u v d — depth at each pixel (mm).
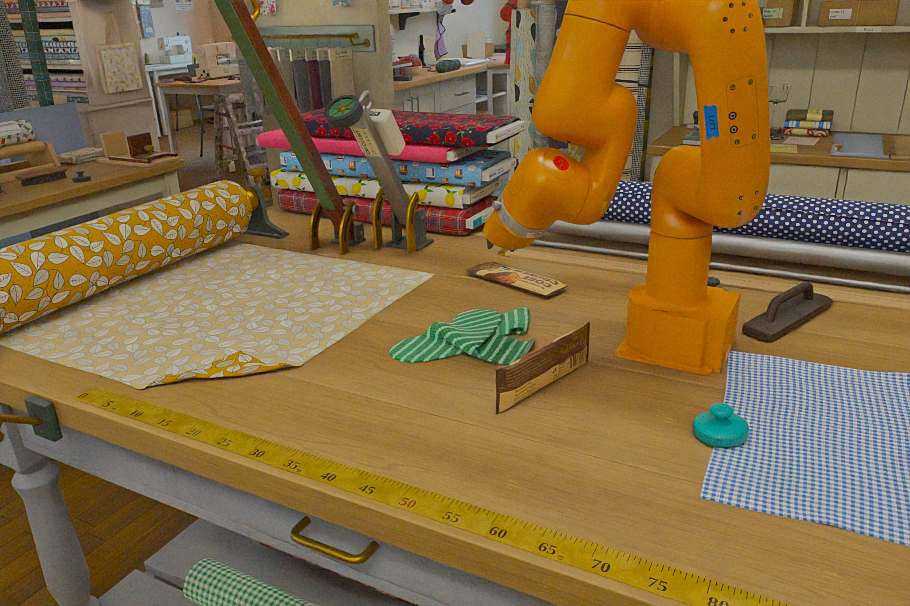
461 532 685
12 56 2808
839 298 1147
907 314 1095
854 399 877
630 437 820
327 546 834
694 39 742
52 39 4650
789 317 1058
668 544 661
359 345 1062
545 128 841
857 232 1208
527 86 2700
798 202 1252
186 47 8354
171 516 2069
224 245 1508
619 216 1397
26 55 4834
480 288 1252
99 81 4589
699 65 749
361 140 1296
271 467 791
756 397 889
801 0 2465
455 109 5194
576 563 642
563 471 767
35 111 2829
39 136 2859
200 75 6445
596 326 1094
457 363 1000
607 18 788
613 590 613
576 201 860
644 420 852
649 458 783
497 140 1426
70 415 941
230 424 875
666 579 621
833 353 989
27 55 4829
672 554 649
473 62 5425
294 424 870
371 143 1292
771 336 1018
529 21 2624
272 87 1225
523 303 1185
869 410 854
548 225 905
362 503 729
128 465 1046
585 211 871
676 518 693
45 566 1294
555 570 637
